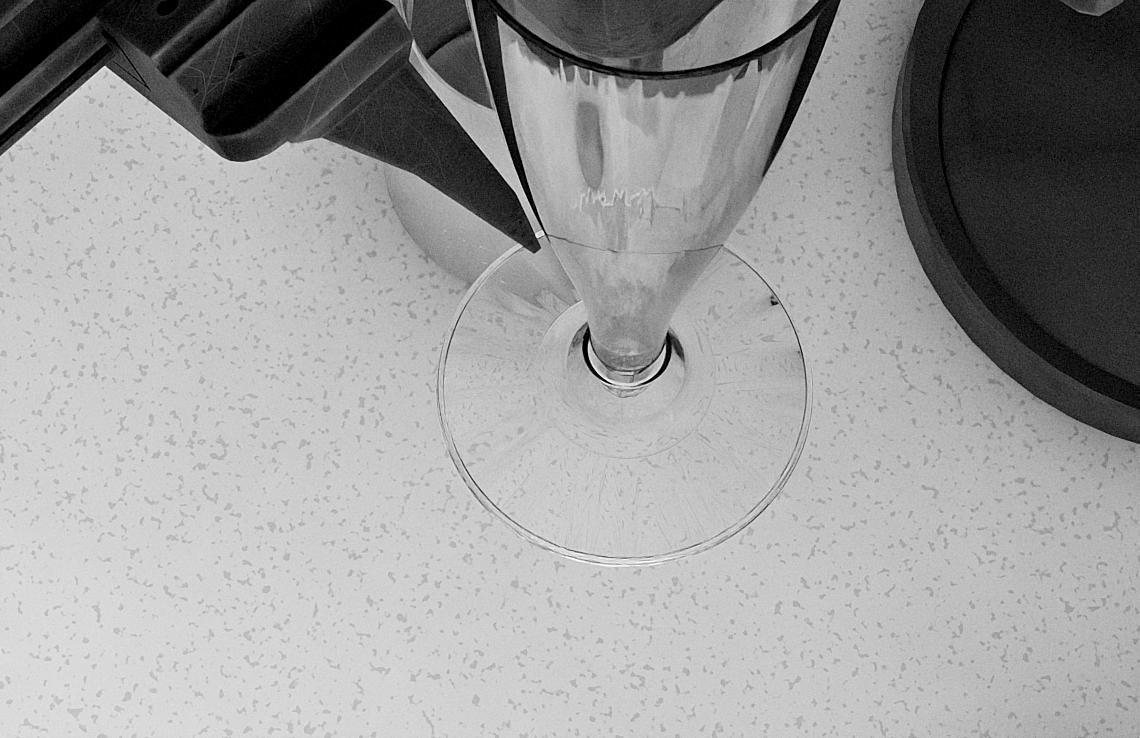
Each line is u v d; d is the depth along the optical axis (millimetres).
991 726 733
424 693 733
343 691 733
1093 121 765
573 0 286
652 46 295
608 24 289
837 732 732
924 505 749
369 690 733
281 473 750
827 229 772
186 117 356
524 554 744
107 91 780
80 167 774
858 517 748
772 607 741
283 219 770
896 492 750
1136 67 769
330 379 757
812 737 731
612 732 731
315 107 354
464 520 747
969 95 766
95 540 744
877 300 766
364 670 735
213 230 769
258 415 754
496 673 735
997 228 755
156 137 777
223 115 354
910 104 758
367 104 379
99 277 765
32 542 743
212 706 731
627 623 739
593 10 287
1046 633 740
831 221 772
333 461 751
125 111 779
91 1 361
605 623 739
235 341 760
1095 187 759
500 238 727
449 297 764
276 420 754
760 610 741
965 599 742
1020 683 736
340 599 740
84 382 756
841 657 737
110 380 756
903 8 791
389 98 382
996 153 762
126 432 752
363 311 763
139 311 762
